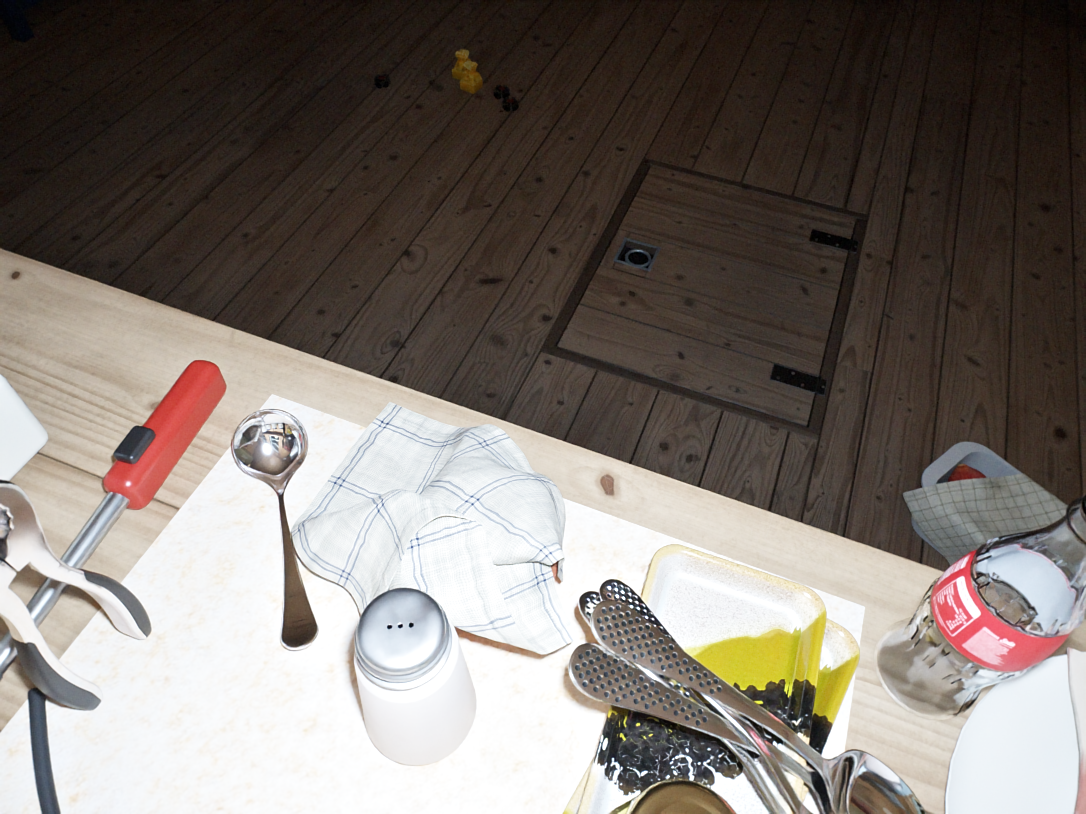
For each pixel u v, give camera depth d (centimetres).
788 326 182.4
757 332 180.9
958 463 147.1
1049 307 189.2
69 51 244.1
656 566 42.5
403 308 181.7
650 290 188.3
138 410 52.2
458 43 256.2
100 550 45.9
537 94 239.3
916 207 211.4
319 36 255.7
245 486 48.7
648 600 41.3
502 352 174.4
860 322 184.0
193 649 42.4
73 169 208.7
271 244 193.6
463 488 40.3
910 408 168.6
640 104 237.9
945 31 271.7
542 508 40.2
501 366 171.9
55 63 239.7
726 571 42.7
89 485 48.6
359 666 33.7
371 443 50.8
